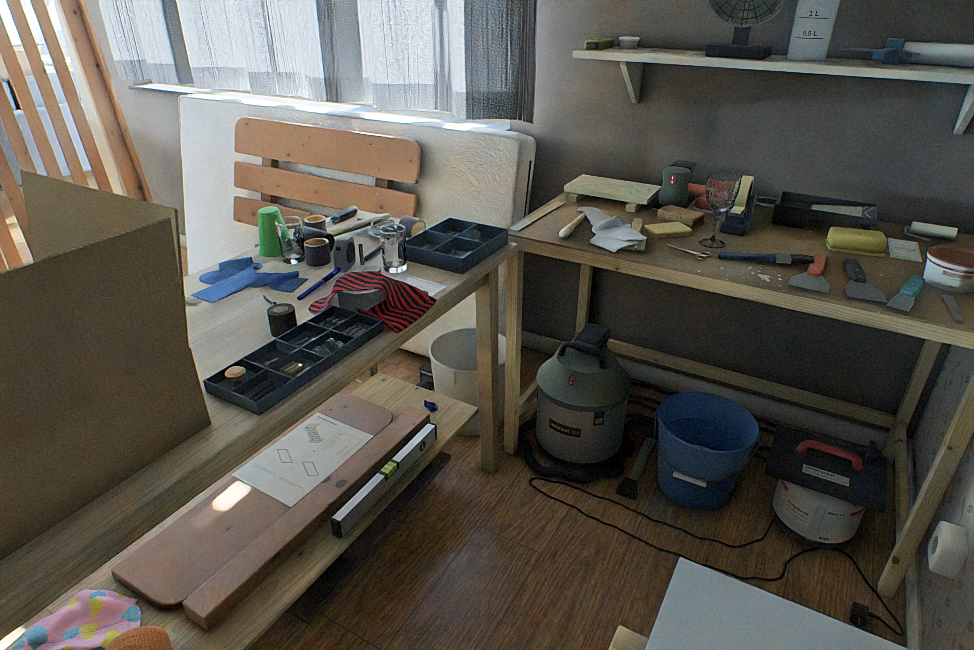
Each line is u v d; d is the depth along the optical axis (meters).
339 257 1.388
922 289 1.317
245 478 1.515
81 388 0.729
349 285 1.225
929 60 1.460
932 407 1.781
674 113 1.881
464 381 1.922
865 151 1.672
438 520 1.716
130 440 0.808
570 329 2.409
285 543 1.317
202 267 2.942
